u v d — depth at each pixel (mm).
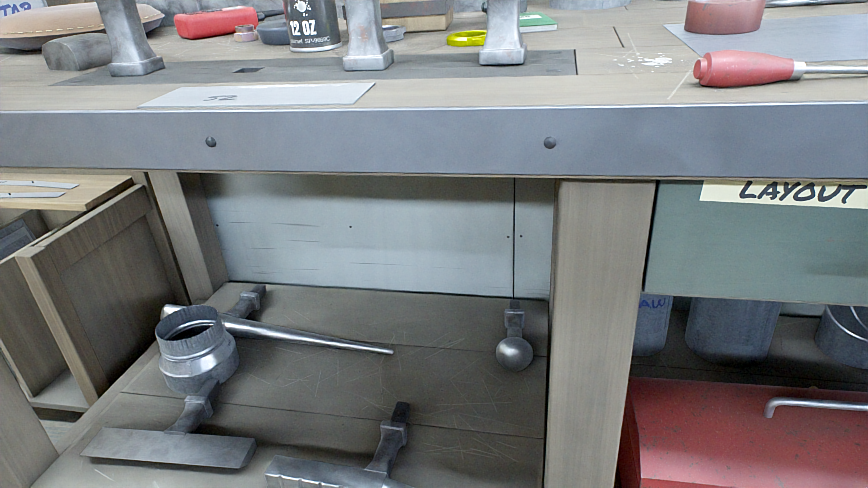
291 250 1511
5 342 1270
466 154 446
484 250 1388
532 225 1327
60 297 1166
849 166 393
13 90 602
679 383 833
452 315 1321
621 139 415
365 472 900
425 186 1334
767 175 407
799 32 580
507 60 538
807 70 418
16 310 1293
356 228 1433
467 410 1056
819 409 774
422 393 1103
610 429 624
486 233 1363
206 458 960
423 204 1359
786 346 1151
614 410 609
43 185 1380
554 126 421
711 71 414
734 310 1049
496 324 1279
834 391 823
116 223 1317
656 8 809
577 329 567
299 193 1417
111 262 1350
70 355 1222
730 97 401
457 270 1433
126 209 1346
